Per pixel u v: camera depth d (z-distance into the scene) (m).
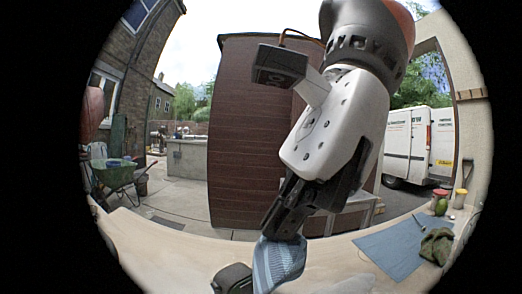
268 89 1.447
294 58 0.109
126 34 0.924
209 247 0.259
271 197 1.475
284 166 1.492
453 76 0.473
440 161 1.776
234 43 1.362
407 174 2.534
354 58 0.122
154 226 0.246
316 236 1.421
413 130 2.481
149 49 2.112
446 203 0.282
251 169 1.435
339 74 0.133
